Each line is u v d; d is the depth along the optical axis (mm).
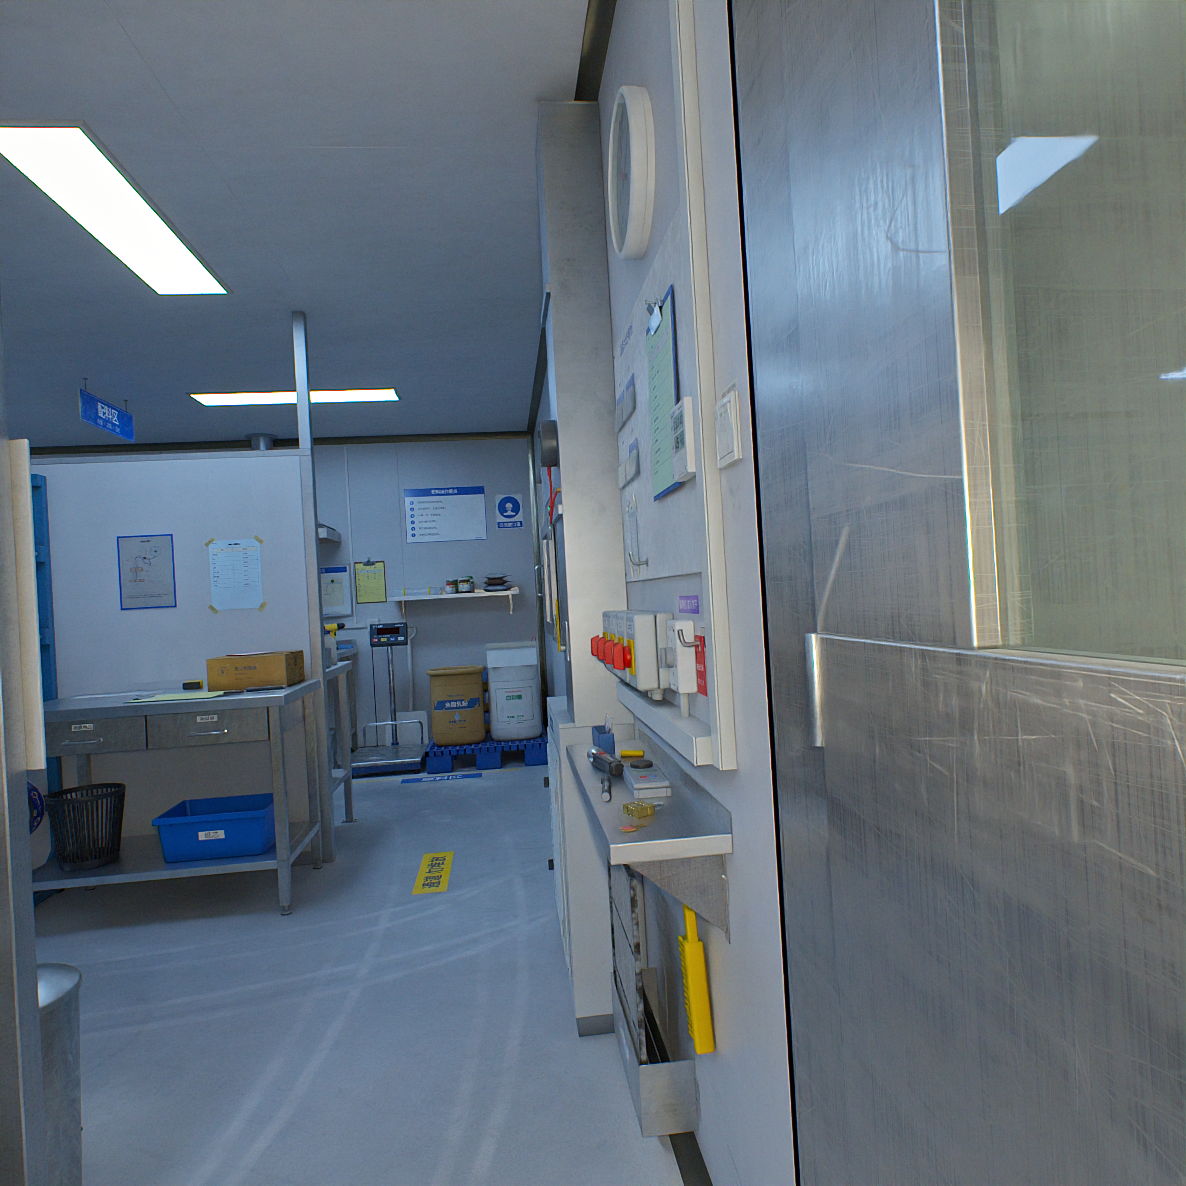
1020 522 486
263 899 3133
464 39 1896
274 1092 1868
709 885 1235
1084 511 735
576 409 2041
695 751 1175
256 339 3889
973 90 518
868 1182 678
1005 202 487
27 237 2739
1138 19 747
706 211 1134
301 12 1781
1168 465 745
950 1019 532
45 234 2726
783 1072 1008
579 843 2029
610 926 2036
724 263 1063
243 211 2646
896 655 578
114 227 2686
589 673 2037
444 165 2438
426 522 6305
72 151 2240
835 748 696
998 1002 477
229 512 3508
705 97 1108
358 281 3267
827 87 638
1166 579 743
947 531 503
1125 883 372
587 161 2051
